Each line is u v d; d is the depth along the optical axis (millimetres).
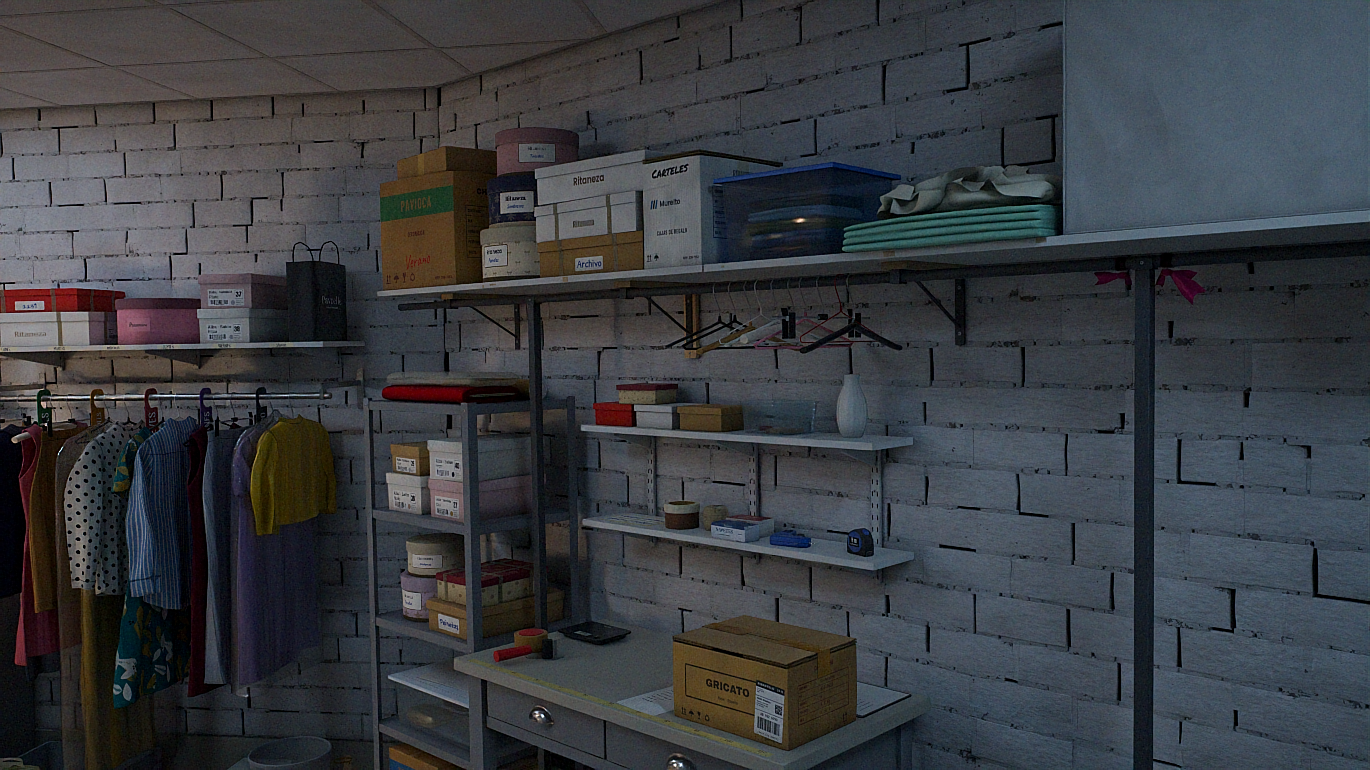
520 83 3927
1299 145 1882
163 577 4022
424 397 3623
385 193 3865
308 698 4488
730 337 2799
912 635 2902
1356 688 2191
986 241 2274
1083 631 2577
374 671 3858
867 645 3003
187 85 4179
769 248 2790
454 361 4292
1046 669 2645
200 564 3991
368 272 4359
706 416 3140
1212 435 2357
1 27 3390
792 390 3140
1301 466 2241
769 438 2946
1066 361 2575
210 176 4435
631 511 3631
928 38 2788
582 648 3311
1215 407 2351
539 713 3004
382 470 4393
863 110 2930
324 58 3820
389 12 3307
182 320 4182
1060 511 2602
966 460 2768
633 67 3528
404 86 4256
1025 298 2637
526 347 3972
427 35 3559
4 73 3949
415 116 4299
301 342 4018
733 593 3333
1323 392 2209
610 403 3422
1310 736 2253
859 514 3001
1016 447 2674
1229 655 2354
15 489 4160
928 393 2836
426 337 4337
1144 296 2151
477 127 4116
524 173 3439
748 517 3161
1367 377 2153
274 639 4058
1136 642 2193
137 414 4532
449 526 3502
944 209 2352
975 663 2776
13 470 4153
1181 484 2409
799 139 3082
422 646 4405
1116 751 2534
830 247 2710
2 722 4481
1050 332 2601
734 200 2940
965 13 2714
